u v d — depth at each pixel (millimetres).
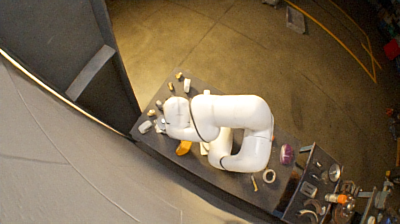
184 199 577
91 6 511
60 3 373
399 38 3057
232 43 2272
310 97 2135
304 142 1939
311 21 2692
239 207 1686
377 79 2551
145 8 2394
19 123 161
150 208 285
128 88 1095
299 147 897
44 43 412
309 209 962
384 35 3698
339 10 3184
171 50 2169
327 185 1018
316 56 2389
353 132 2044
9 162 89
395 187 1755
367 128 2099
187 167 834
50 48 451
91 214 141
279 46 2345
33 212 74
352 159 1910
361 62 2594
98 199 185
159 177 730
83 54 640
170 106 474
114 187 267
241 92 2063
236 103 380
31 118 215
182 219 330
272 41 2360
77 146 316
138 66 2075
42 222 74
